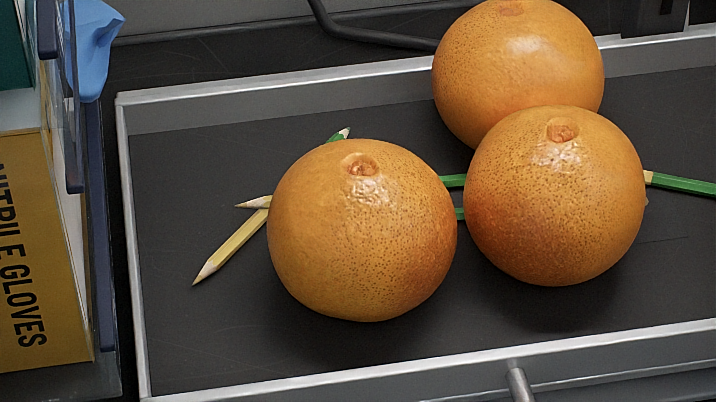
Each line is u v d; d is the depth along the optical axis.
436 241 0.590
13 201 0.497
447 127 0.717
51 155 0.487
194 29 0.807
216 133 0.715
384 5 0.827
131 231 0.641
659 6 0.727
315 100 0.720
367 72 0.716
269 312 0.634
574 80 0.651
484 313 0.632
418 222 0.584
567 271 0.605
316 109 0.724
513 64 0.646
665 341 0.600
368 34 0.794
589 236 0.595
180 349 0.619
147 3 0.797
